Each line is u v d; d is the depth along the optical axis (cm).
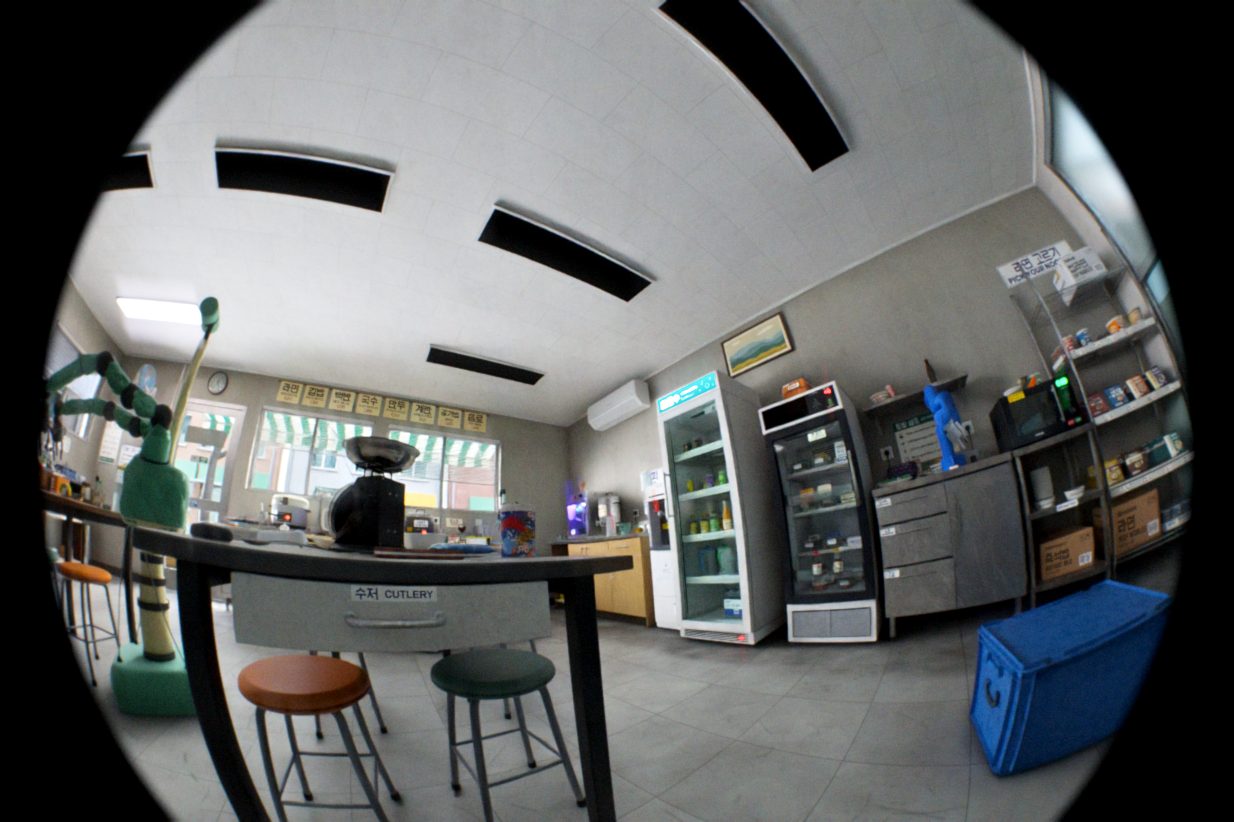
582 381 398.9
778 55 67.6
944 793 24.2
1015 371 109.4
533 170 141.6
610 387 419.7
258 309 170.6
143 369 111.3
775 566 220.1
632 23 61.9
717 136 122.8
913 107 66.9
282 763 38.4
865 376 203.0
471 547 72.8
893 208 143.5
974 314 130.9
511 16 52.3
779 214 172.7
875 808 32.5
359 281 190.4
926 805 24.3
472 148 119.7
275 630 20.7
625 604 302.1
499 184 146.8
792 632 171.4
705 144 128.7
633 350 341.2
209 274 109.5
